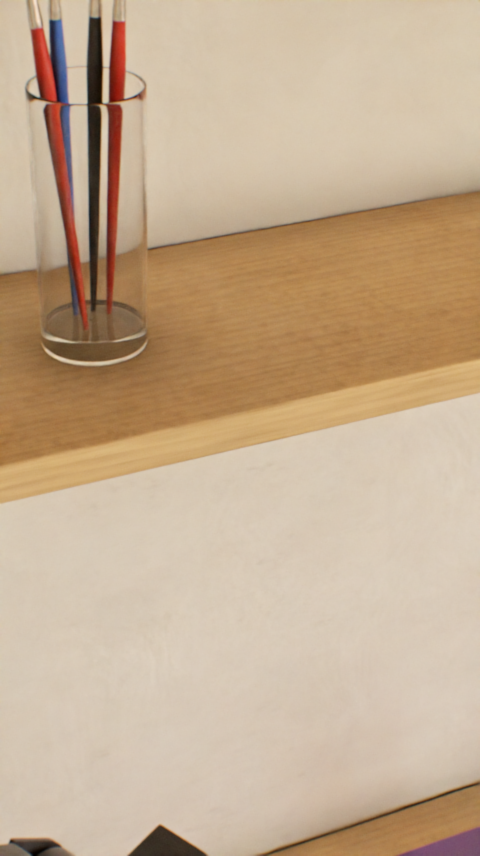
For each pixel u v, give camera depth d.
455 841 1.389
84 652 1.202
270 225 1.106
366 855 1.376
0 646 1.166
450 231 1.101
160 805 1.304
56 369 0.927
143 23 1.002
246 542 1.221
